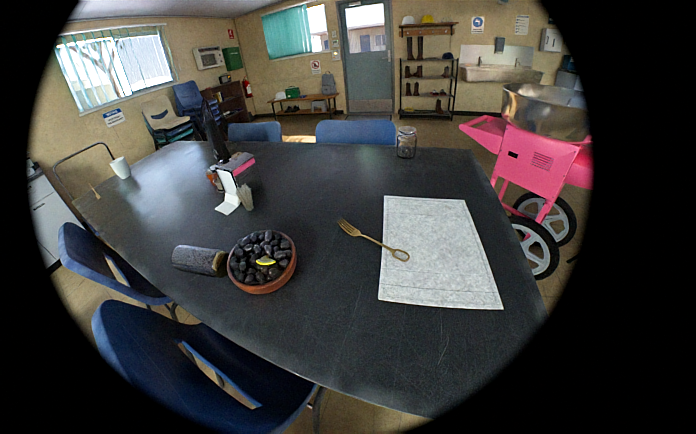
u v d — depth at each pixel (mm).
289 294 398
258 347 308
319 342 307
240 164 672
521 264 335
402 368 247
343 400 611
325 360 279
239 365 461
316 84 3944
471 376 209
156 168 1141
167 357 325
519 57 2332
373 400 216
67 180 1679
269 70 4155
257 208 672
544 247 699
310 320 345
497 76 2358
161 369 275
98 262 598
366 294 373
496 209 484
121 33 2014
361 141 1093
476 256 384
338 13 3102
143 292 642
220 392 306
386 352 274
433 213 525
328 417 562
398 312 329
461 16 2430
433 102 3268
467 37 2544
